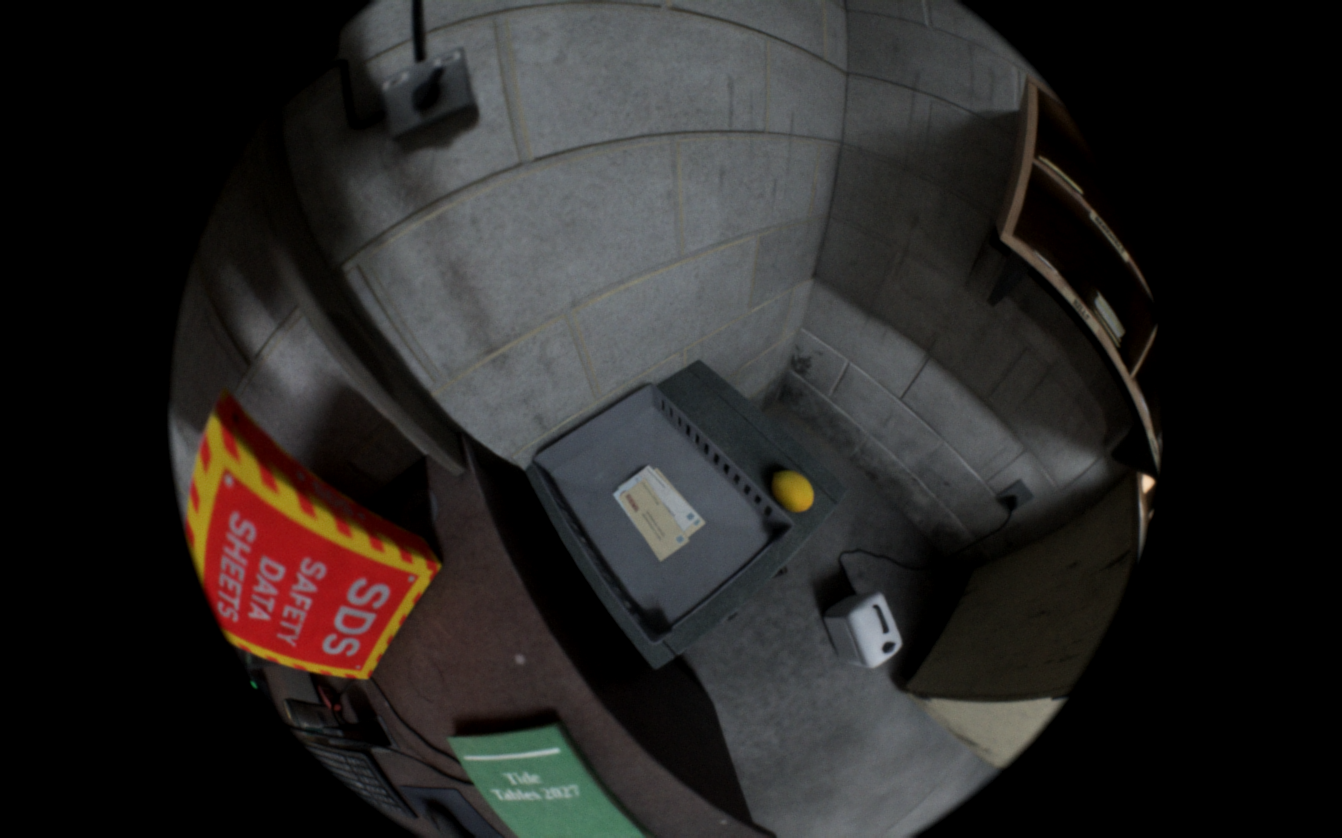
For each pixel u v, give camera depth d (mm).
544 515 698
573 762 135
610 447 557
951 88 158
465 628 230
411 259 224
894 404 786
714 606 386
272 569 64
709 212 438
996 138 158
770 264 634
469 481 343
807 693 600
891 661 595
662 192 366
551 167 259
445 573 268
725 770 217
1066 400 258
